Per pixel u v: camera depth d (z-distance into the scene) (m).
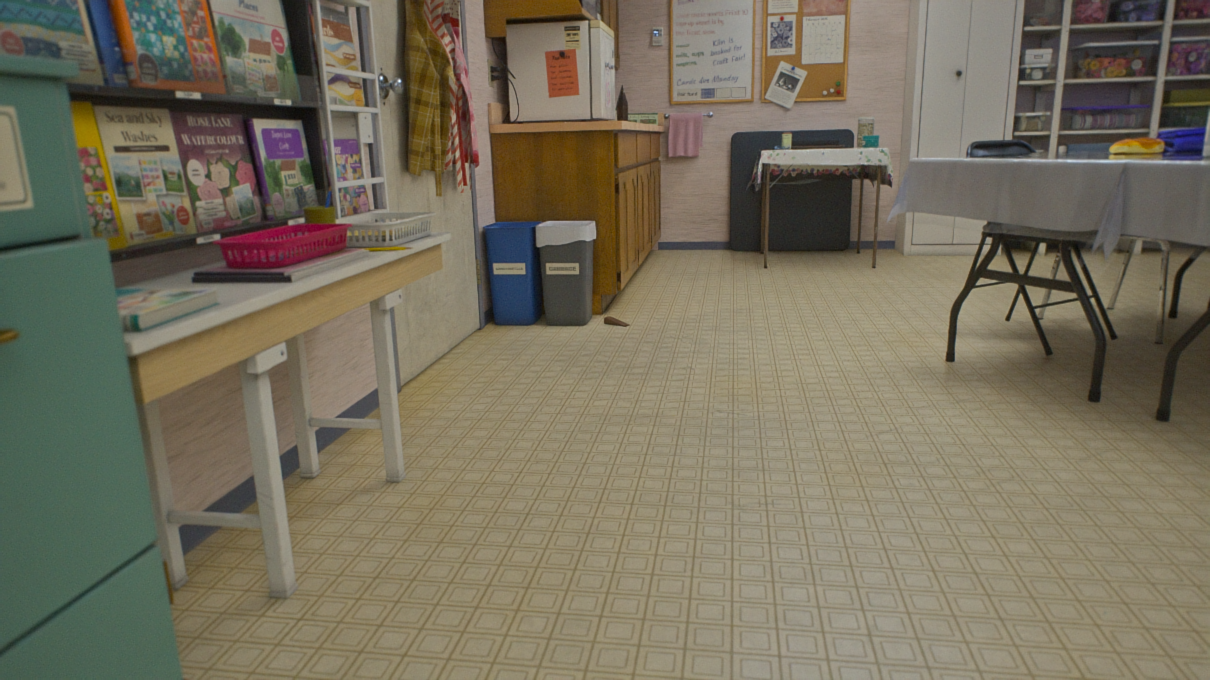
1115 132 5.203
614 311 4.029
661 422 2.439
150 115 1.567
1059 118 5.523
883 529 1.745
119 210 1.469
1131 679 1.250
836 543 1.691
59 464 0.850
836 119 5.758
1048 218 2.393
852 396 2.632
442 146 2.972
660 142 5.997
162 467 1.532
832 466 2.083
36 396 0.820
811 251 5.904
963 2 5.148
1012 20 5.128
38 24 1.275
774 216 5.900
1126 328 3.418
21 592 0.806
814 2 5.580
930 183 2.773
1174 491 1.887
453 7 3.132
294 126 2.041
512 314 3.760
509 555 1.678
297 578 1.610
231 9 1.782
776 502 1.888
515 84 3.894
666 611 1.465
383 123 2.651
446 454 2.233
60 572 0.853
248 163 1.866
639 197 4.719
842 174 5.682
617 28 5.712
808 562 1.619
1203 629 1.368
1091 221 2.282
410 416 2.554
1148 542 1.659
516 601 1.510
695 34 5.758
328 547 1.732
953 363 2.973
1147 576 1.534
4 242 0.804
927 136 5.376
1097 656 1.306
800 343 3.316
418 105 2.760
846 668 1.295
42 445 0.828
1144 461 2.060
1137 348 3.107
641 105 5.954
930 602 1.470
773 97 5.769
